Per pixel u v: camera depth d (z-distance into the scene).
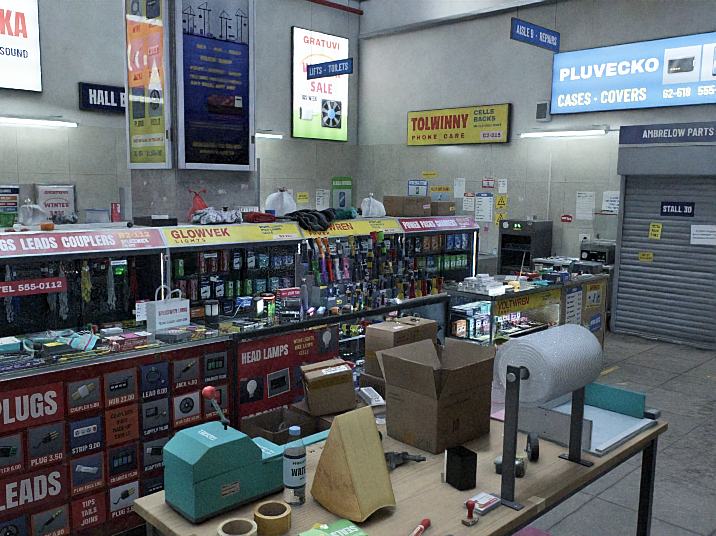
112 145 8.582
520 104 9.301
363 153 11.561
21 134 7.804
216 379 3.462
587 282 6.236
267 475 1.894
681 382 6.031
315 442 2.092
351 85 11.400
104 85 8.366
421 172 10.673
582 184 8.748
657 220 7.610
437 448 2.226
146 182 5.817
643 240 7.737
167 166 5.426
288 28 10.340
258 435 3.418
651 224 7.657
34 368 2.816
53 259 4.279
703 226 7.261
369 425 1.844
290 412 3.678
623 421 2.541
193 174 5.571
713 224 7.188
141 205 5.918
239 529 1.689
